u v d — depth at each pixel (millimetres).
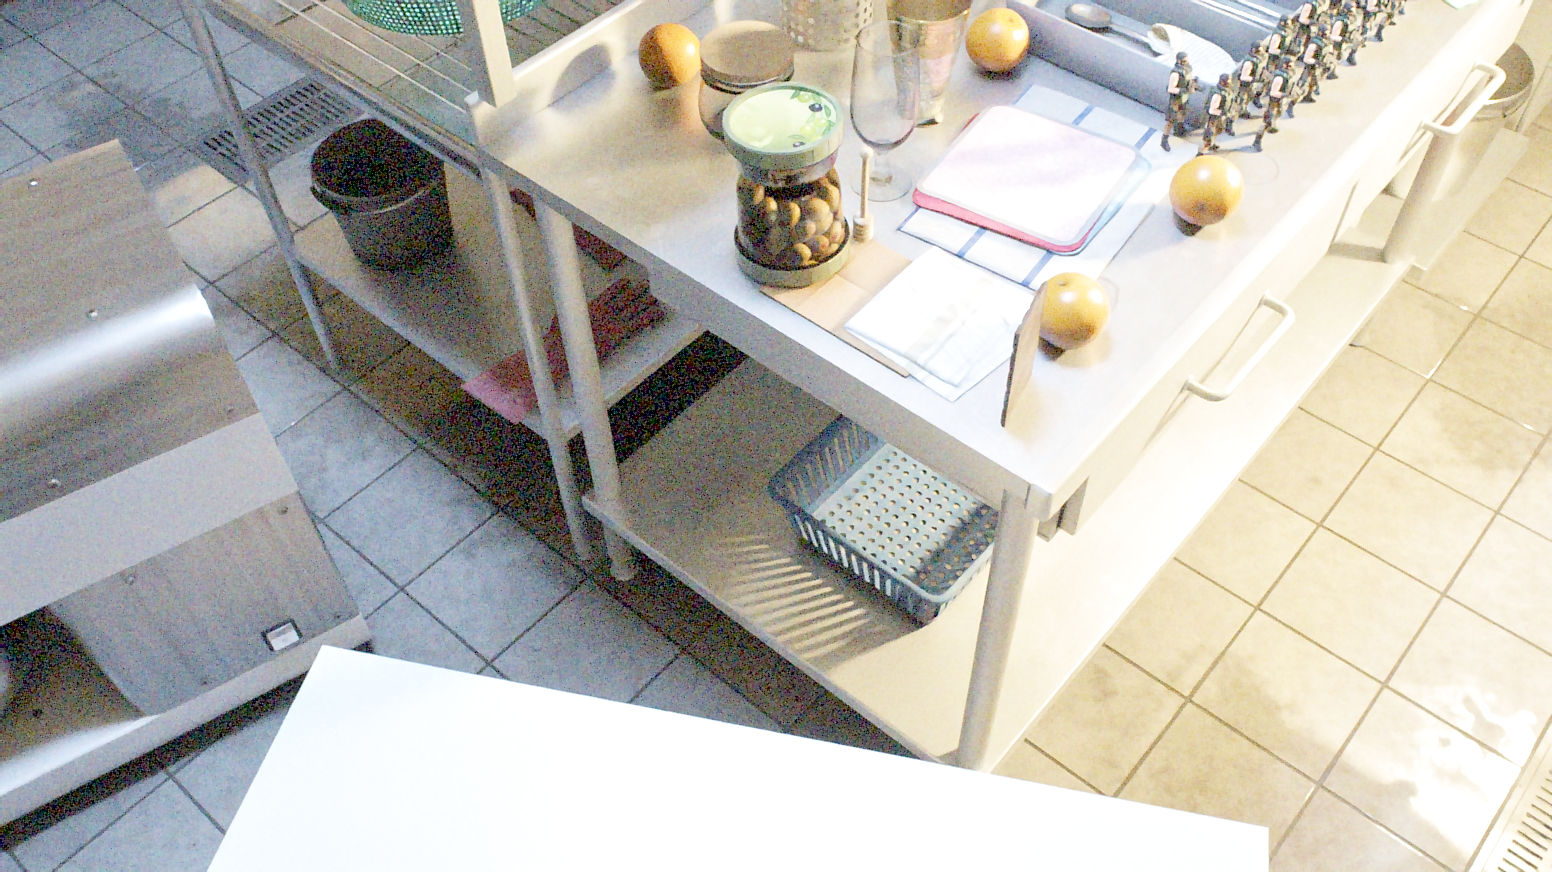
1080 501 1283
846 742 1912
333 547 2142
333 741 1112
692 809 1069
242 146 1998
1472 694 1948
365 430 2297
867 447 2003
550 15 1818
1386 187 2438
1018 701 1729
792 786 1081
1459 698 1944
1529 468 2213
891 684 1747
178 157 2780
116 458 1489
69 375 1415
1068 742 1907
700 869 1038
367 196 2172
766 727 1928
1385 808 1838
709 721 1119
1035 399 1205
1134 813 1062
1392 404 2306
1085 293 1198
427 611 2063
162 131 2839
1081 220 1344
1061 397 1206
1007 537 1279
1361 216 2408
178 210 2673
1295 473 2212
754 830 1057
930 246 1336
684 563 1873
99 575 1587
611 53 1526
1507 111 2259
